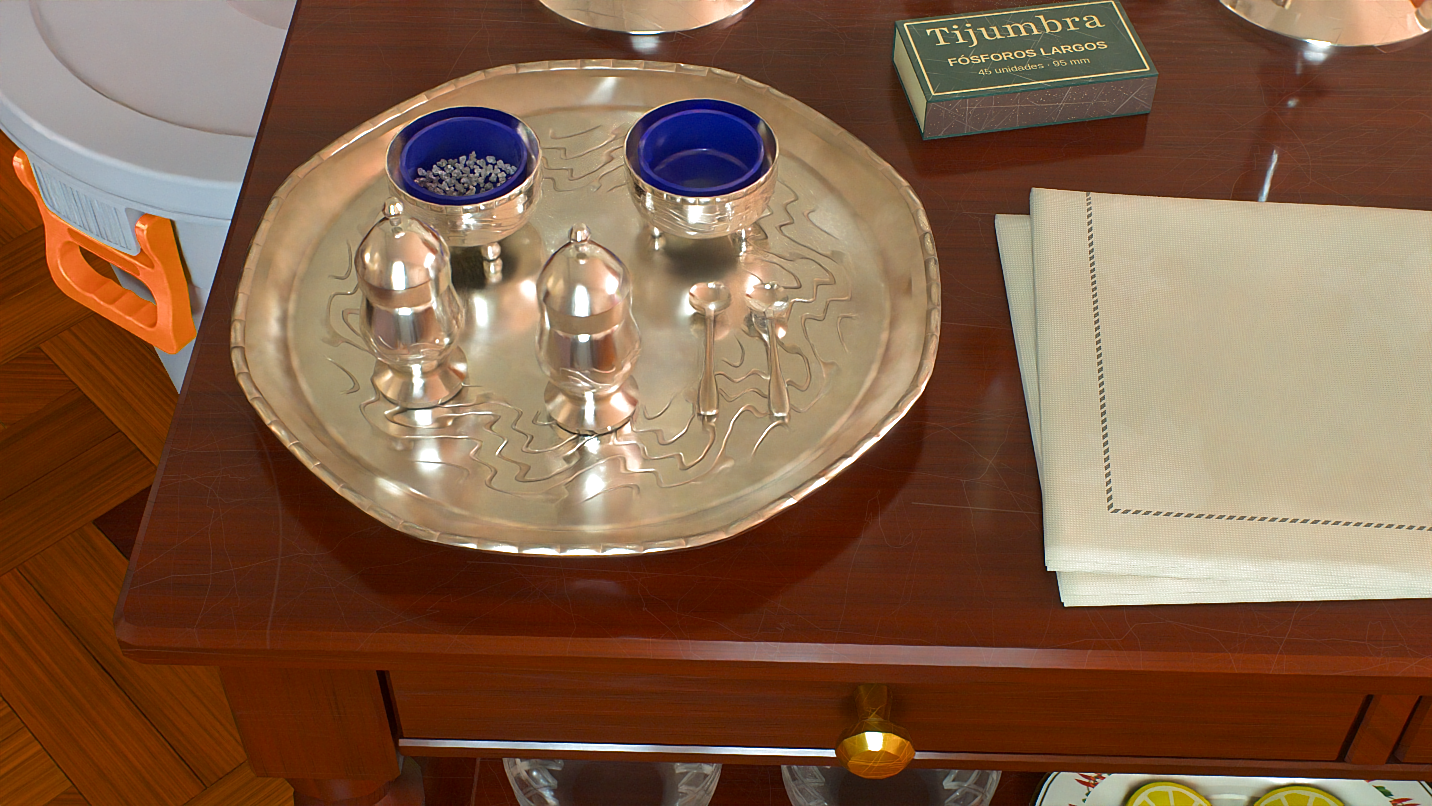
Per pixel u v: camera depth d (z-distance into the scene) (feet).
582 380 2.351
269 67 4.228
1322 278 2.681
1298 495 2.405
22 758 5.055
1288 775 2.626
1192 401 2.522
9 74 4.164
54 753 5.065
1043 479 2.429
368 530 2.405
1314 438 2.479
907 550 2.383
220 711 5.153
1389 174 2.865
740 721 2.565
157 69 4.215
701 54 3.063
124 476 5.714
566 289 2.272
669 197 2.559
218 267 2.748
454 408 2.474
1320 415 2.507
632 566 2.366
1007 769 2.636
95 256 6.363
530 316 2.587
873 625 2.306
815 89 3.003
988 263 2.734
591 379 2.350
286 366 2.510
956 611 2.320
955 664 2.285
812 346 2.549
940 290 2.565
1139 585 2.324
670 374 2.514
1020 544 2.389
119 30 4.312
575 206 2.738
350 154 2.762
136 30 4.314
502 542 2.272
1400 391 2.535
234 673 2.491
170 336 4.286
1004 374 2.587
